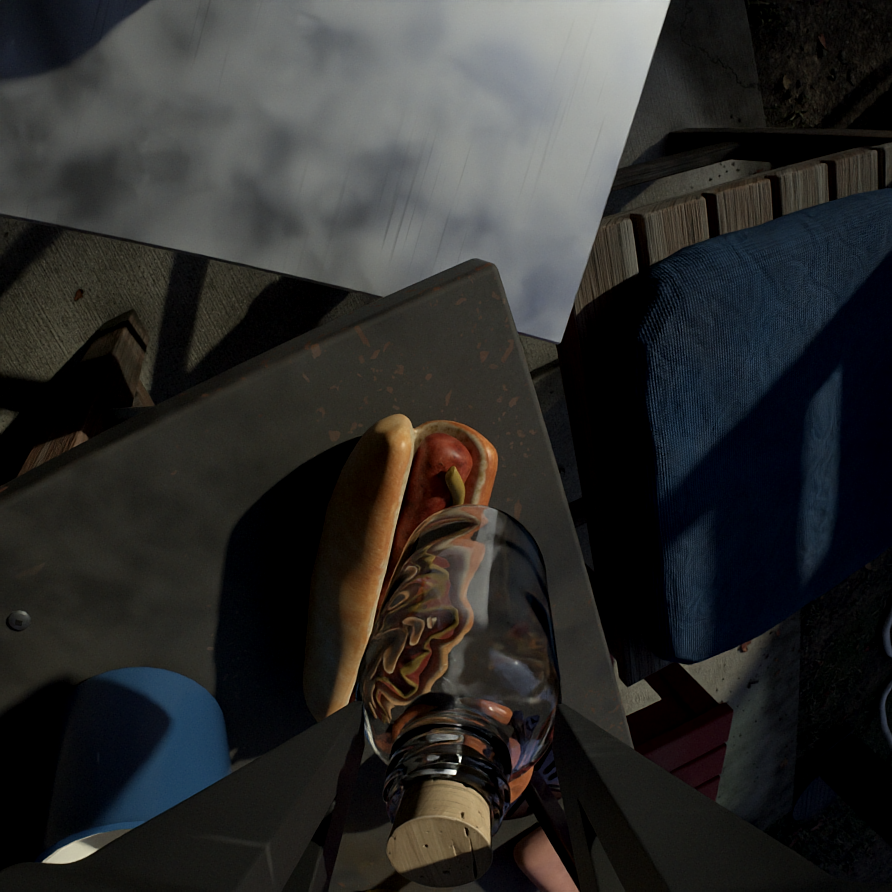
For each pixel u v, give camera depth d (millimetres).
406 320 265
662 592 533
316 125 282
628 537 535
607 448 509
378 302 274
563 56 307
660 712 779
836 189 495
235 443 259
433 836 85
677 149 891
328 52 271
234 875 64
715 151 727
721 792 1739
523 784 335
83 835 195
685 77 870
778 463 518
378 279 321
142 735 240
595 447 505
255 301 792
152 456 249
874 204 459
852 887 55
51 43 230
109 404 467
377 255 316
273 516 278
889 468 584
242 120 270
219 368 808
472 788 92
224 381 255
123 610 269
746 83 907
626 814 78
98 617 266
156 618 276
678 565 517
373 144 294
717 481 497
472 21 286
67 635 264
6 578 245
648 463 471
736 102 914
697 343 437
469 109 302
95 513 249
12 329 699
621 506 538
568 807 103
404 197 309
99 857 64
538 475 319
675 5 821
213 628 288
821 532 579
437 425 269
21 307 694
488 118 307
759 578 568
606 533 547
